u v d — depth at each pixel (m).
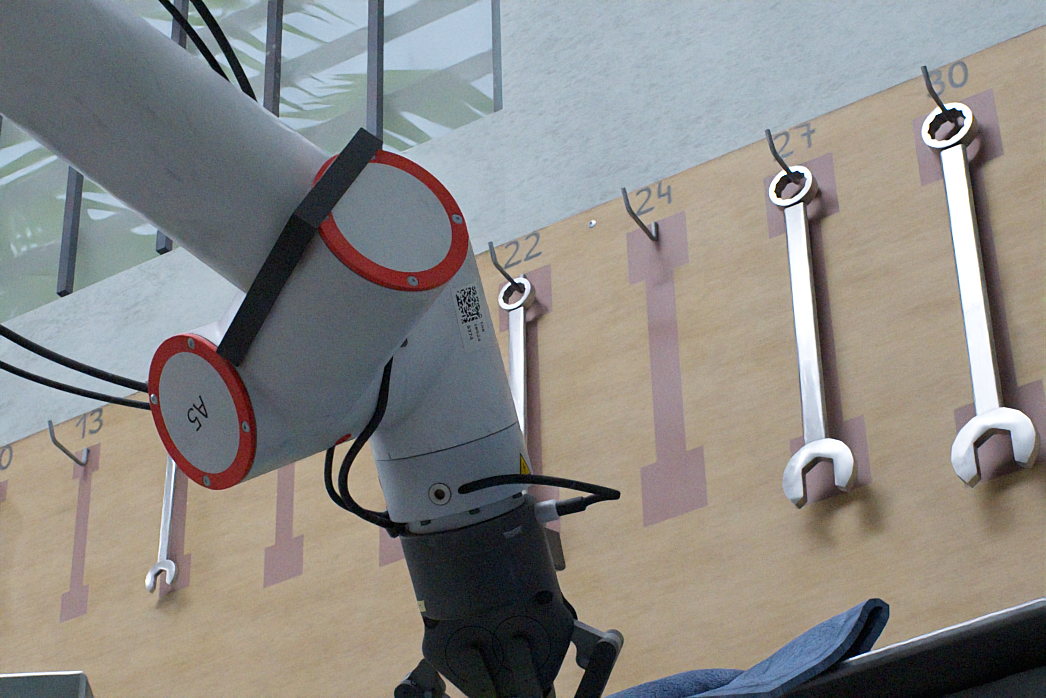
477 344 1.409
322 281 1.251
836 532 2.104
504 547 1.415
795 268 2.237
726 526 2.165
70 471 2.630
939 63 2.325
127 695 2.430
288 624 2.368
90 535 2.567
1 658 2.545
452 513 1.407
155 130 1.251
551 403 2.336
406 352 1.378
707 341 2.277
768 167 2.342
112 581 2.518
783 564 2.116
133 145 1.252
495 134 2.582
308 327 1.272
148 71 1.255
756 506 2.159
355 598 2.341
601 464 2.270
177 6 3.018
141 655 2.446
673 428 2.247
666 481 2.222
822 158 2.314
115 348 2.721
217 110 1.260
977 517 2.042
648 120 2.480
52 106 1.253
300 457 1.358
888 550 2.070
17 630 2.553
